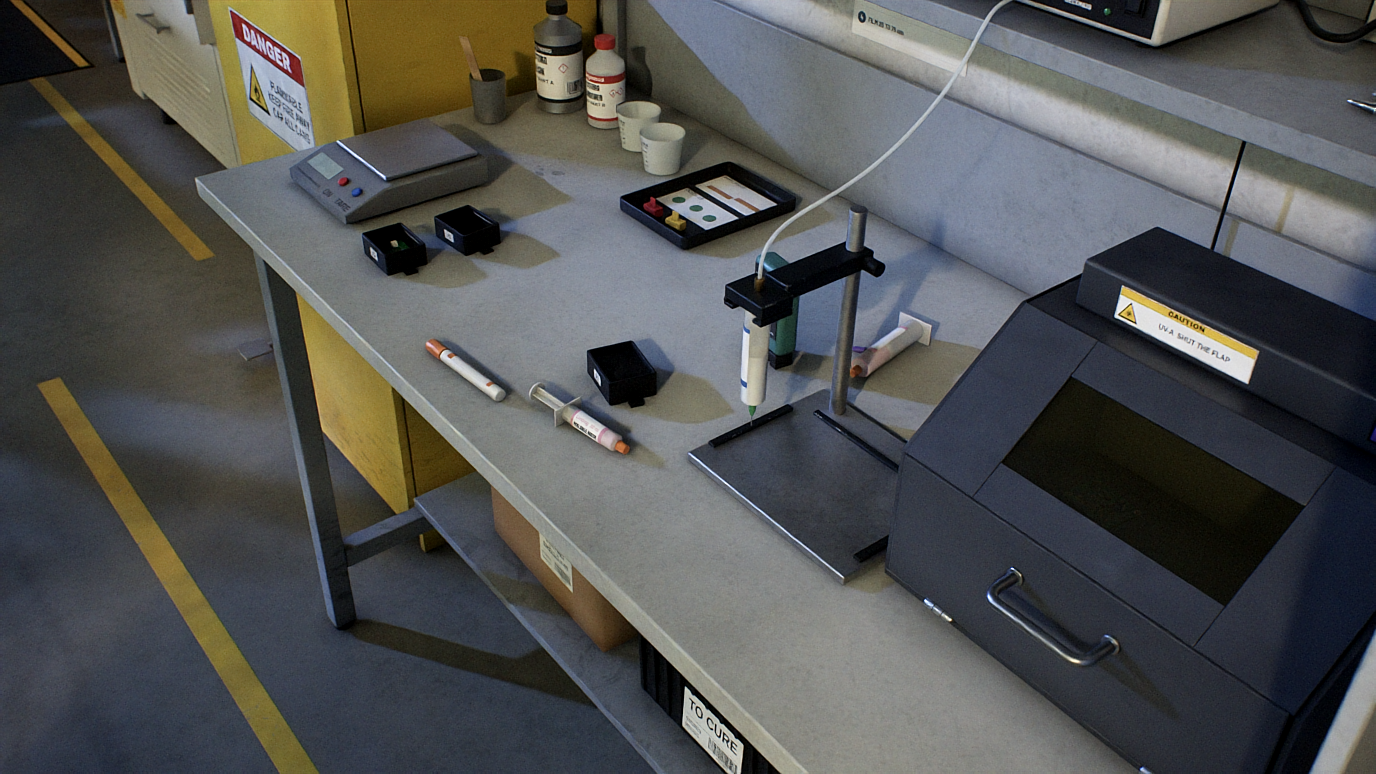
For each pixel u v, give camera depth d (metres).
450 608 2.353
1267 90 0.986
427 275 1.584
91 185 3.759
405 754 2.080
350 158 1.762
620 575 1.146
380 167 1.722
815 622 1.101
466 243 1.615
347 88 1.918
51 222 3.566
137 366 2.989
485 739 2.106
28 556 2.454
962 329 1.499
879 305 1.541
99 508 2.572
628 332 1.482
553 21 1.945
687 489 1.247
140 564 2.439
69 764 2.058
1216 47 1.064
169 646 2.268
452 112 2.006
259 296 3.259
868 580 1.146
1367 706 0.551
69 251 3.433
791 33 1.749
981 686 1.045
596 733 2.120
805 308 1.533
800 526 1.190
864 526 1.191
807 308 1.533
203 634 2.291
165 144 4.004
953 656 1.072
